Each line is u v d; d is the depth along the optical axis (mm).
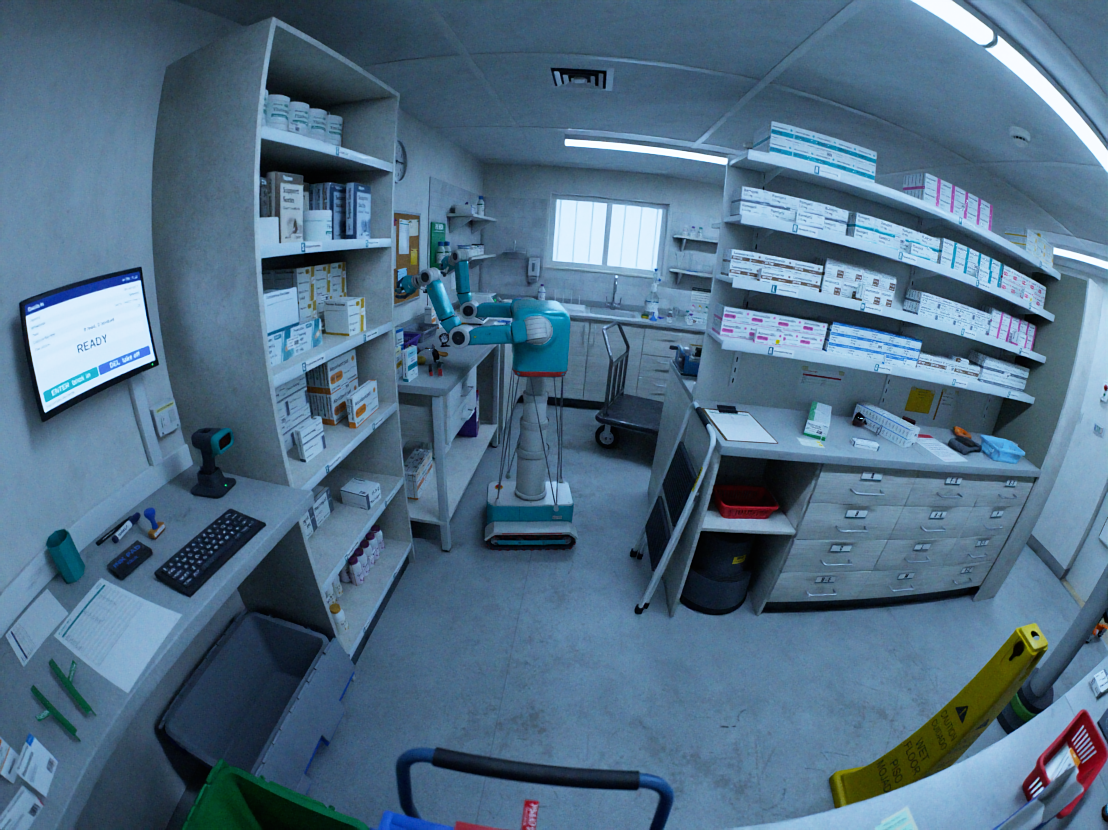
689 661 1603
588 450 3381
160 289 836
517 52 1331
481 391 3213
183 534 767
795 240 1607
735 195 1510
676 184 3818
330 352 1177
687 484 1672
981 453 1549
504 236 4145
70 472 595
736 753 1192
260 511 903
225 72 623
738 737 1254
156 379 887
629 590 2000
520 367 1840
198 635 1015
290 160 1035
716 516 1712
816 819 358
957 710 672
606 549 2287
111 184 590
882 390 1809
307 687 1013
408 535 1976
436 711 1320
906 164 1691
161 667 471
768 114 1645
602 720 1345
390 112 1280
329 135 1211
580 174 3863
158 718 738
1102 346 1416
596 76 1654
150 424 855
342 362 1475
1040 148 712
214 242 785
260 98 659
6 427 386
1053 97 356
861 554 1642
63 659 342
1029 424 1510
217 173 721
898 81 909
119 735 314
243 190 737
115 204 625
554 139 2770
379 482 1791
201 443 865
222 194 740
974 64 560
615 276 4007
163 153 695
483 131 2604
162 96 629
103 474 707
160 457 896
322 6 830
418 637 1628
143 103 583
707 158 2584
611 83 1604
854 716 1256
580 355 3949
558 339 1808
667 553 1709
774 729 1268
